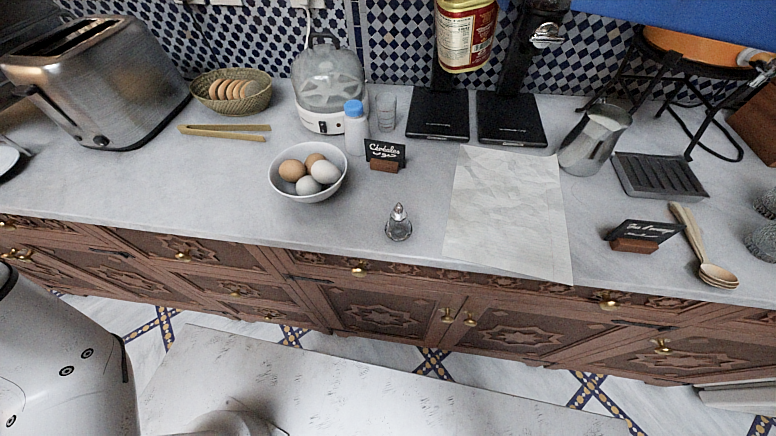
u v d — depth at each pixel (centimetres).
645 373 98.6
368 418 43.4
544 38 48.5
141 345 123.2
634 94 71.6
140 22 61.6
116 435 22.4
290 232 49.8
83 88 52.6
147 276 91.7
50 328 20.6
